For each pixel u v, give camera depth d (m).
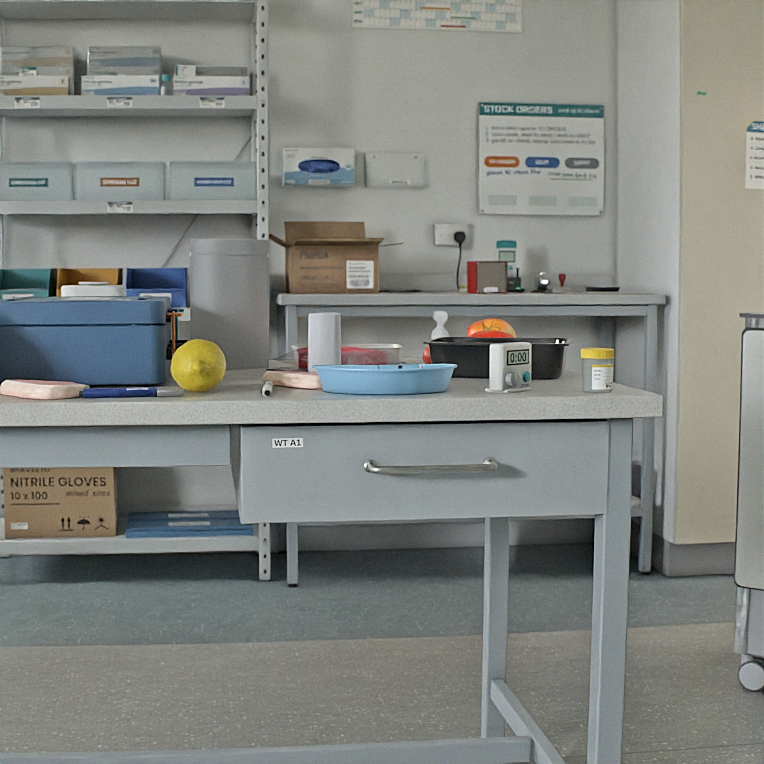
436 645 3.101
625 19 4.081
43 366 1.701
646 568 3.801
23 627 3.249
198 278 1.986
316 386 1.687
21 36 3.989
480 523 4.244
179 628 3.257
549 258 4.213
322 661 2.976
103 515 3.760
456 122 4.149
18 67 3.837
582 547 4.212
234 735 2.483
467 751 1.976
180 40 4.040
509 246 4.001
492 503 1.607
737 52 3.613
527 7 4.144
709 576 3.770
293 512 1.582
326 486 1.584
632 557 4.049
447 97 4.140
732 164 3.636
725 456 3.698
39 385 1.547
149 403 1.525
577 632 3.198
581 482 1.617
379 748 1.962
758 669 2.683
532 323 4.223
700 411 3.680
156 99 3.640
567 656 2.994
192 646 3.097
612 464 1.619
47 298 1.911
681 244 3.646
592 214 4.203
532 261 4.208
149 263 4.083
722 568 3.787
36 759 1.908
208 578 3.806
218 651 3.056
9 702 2.662
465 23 4.125
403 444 1.590
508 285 4.000
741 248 3.657
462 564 3.982
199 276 1.986
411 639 3.156
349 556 4.108
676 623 3.261
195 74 3.836
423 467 1.558
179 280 4.001
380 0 4.093
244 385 1.748
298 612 3.418
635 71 4.001
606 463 1.619
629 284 4.103
